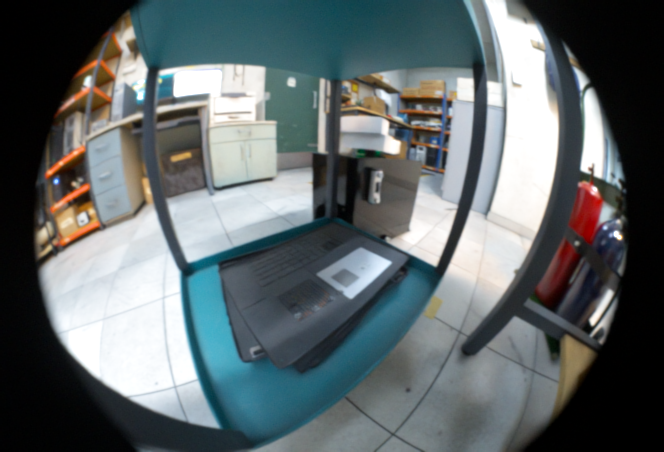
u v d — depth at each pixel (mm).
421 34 123
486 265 555
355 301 254
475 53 113
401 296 311
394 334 237
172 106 740
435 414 160
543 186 596
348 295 265
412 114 3610
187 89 1006
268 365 185
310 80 1978
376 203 571
